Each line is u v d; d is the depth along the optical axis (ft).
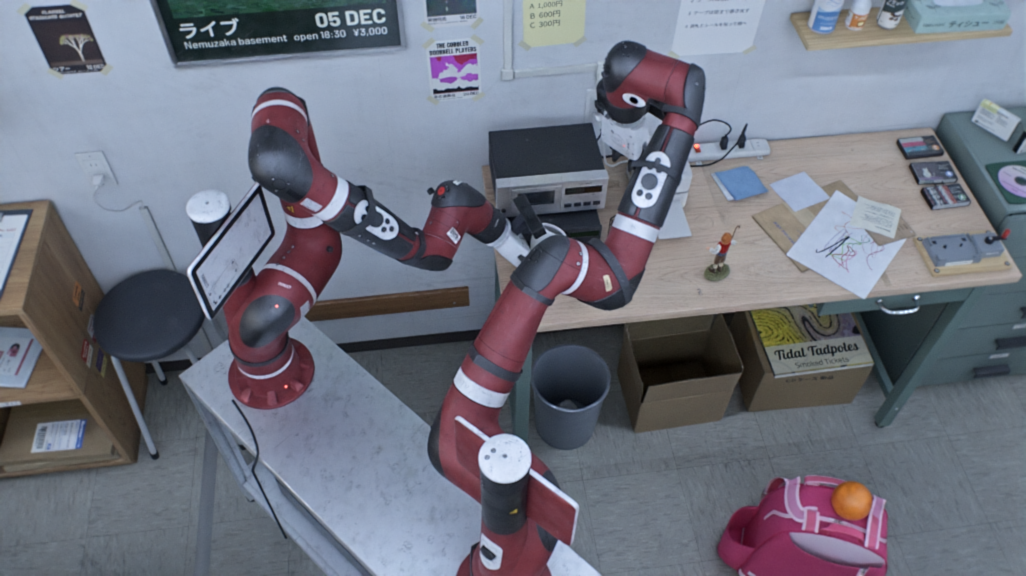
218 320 9.276
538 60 7.152
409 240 5.845
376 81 7.106
